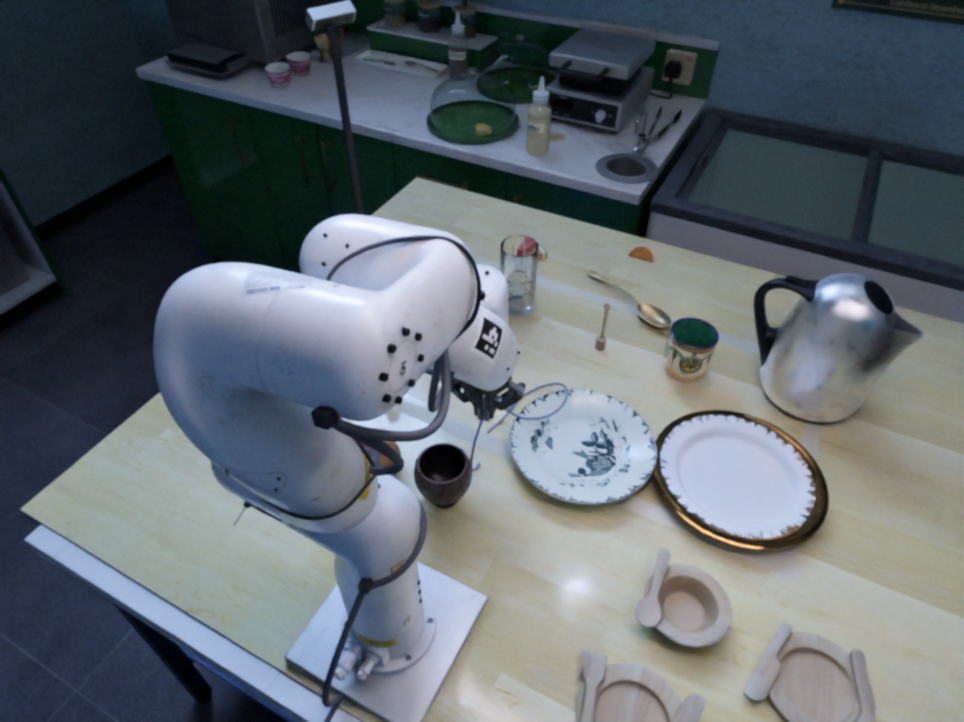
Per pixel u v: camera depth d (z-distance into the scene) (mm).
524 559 950
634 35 2015
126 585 926
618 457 1075
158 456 1087
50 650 1691
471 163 1836
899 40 1734
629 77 1764
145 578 931
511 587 920
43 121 2873
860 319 992
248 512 1009
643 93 1951
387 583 667
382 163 1995
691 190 1715
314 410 403
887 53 1763
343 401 395
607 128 1854
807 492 1007
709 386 1200
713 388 1196
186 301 421
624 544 968
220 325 411
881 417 1145
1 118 2721
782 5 1810
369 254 489
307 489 489
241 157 2234
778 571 936
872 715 783
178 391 428
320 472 486
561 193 1755
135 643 1703
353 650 807
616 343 1284
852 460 1078
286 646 861
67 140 2994
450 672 837
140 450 1096
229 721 1569
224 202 2503
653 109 1992
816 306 1030
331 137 2029
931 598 906
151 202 3296
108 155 3194
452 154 1823
